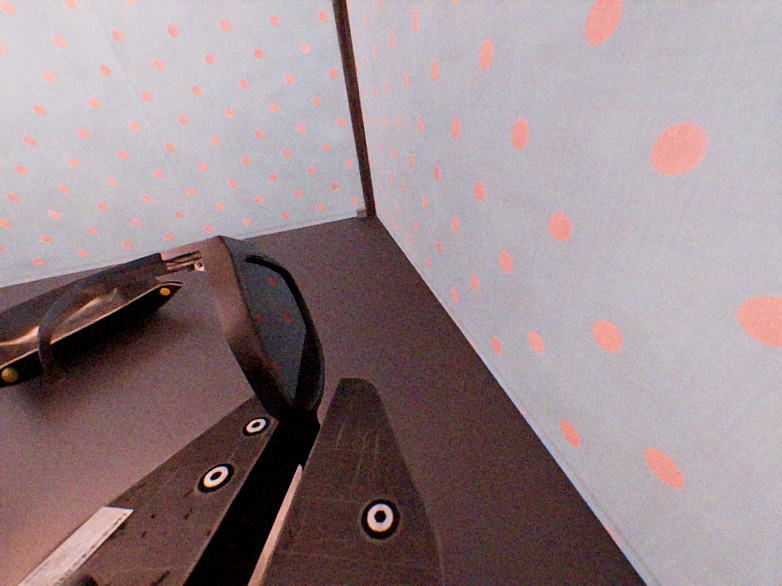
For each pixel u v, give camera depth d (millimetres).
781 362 74
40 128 439
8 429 252
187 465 80
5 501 200
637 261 103
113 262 554
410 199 352
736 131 72
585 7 100
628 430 123
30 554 172
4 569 167
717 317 84
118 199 507
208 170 518
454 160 220
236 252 95
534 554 146
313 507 66
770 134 67
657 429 110
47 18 388
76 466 215
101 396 272
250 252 104
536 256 155
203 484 74
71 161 466
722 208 78
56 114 436
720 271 81
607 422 133
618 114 98
